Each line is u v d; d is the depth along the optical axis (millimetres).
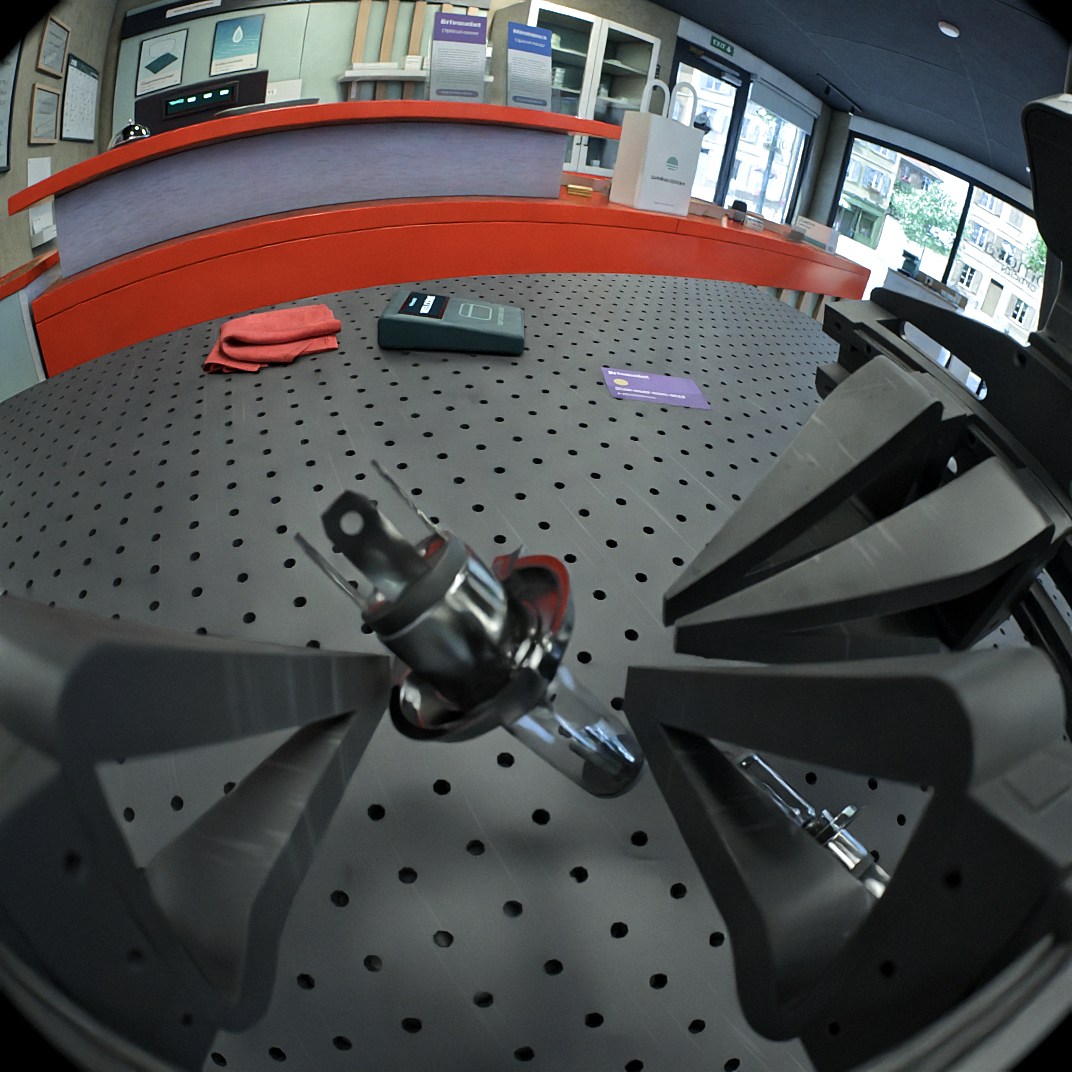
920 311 111
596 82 2048
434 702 90
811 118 3334
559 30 1964
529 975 110
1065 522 61
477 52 577
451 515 258
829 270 1426
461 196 796
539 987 107
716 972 111
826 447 90
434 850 139
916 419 82
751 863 51
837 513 110
